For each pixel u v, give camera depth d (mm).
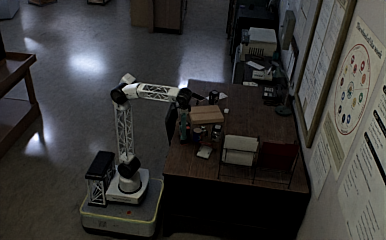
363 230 1688
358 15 2097
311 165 2723
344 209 1969
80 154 3992
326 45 2655
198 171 2724
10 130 3988
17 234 3074
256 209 2807
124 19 7766
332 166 2257
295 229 2984
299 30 3781
